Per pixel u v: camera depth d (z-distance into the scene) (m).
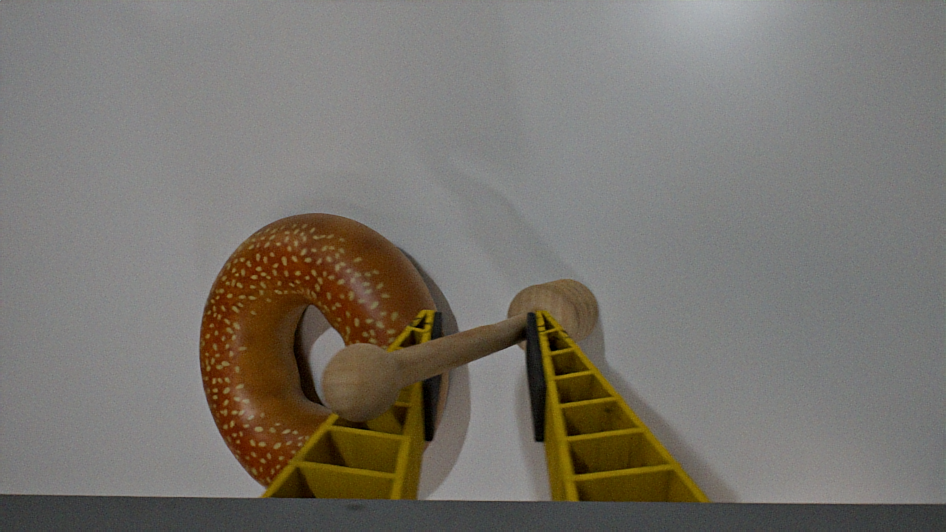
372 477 0.093
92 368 0.304
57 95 0.304
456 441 0.210
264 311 0.211
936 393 0.147
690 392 0.173
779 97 0.159
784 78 0.158
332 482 0.095
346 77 0.222
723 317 0.168
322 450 0.103
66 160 0.304
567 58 0.184
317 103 0.228
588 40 0.181
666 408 0.177
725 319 0.168
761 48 0.160
